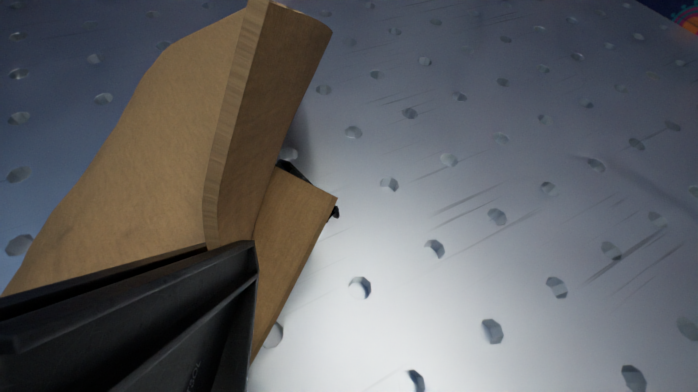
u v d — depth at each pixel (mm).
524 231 189
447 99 247
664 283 178
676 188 217
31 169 183
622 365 153
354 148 212
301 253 126
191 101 163
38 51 237
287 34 73
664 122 255
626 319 165
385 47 278
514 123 239
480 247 180
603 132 242
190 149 146
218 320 75
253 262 98
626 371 159
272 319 125
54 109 208
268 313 126
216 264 74
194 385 64
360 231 179
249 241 96
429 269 171
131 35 257
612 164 225
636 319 165
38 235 135
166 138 152
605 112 255
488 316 160
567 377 148
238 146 75
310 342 146
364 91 244
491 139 228
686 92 280
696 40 333
